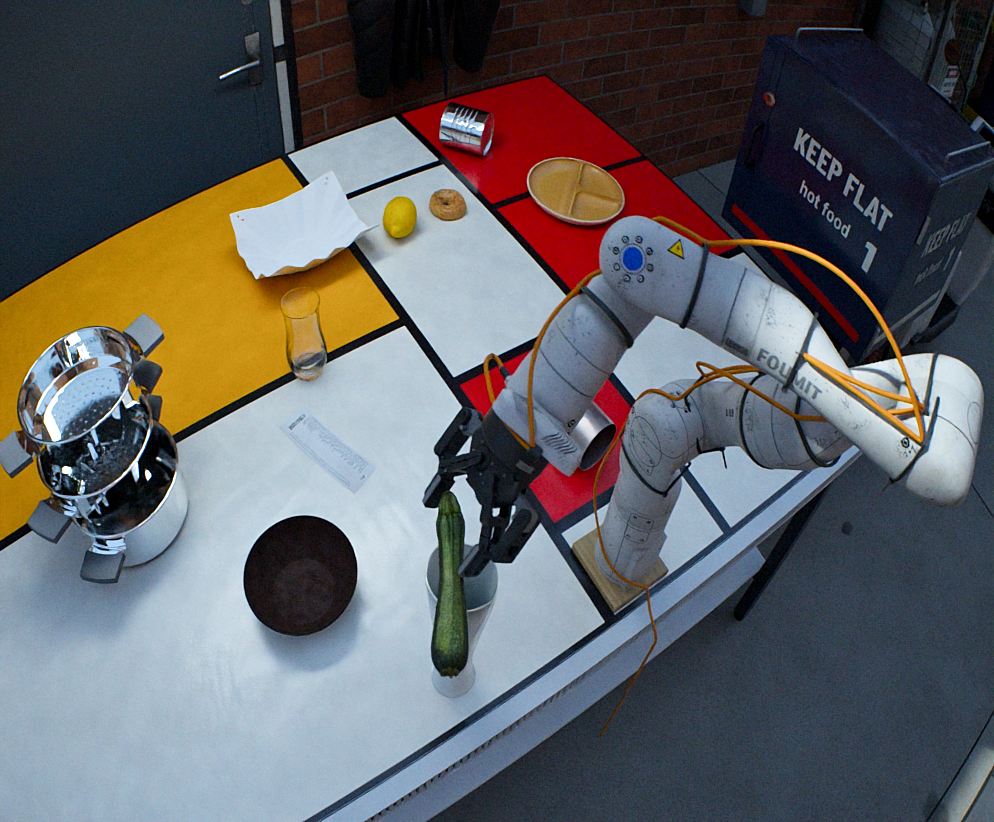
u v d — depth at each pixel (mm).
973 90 4186
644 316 649
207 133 1842
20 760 1006
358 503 1215
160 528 1123
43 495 1228
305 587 1144
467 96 1823
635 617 1125
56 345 1063
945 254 1424
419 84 2102
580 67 2363
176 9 1506
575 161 1640
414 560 1168
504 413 636
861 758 1869
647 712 1964
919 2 2460
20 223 1670
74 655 1089
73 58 1436
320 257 1494
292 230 1513
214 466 1251
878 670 1996
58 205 1712
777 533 2225
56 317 1443
